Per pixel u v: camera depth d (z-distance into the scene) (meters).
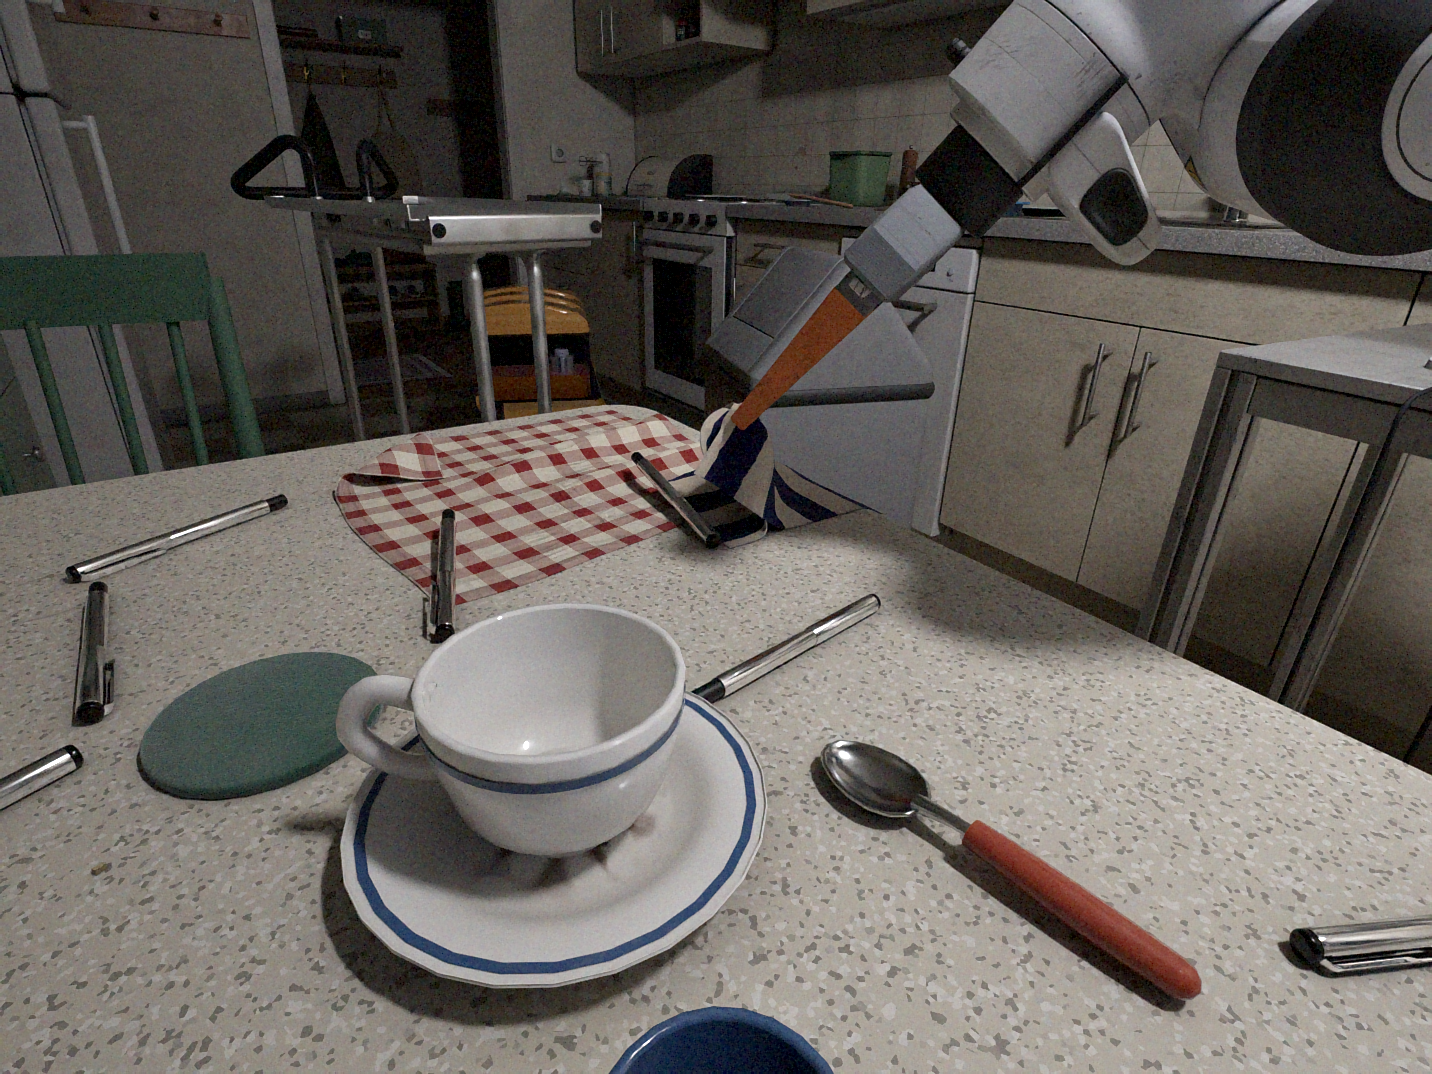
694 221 2.520
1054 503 1.697
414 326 4.885
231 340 0.905
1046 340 1.624
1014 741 0.308
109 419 1.807
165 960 0.214
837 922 0.230
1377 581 1.230
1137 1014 0.205
